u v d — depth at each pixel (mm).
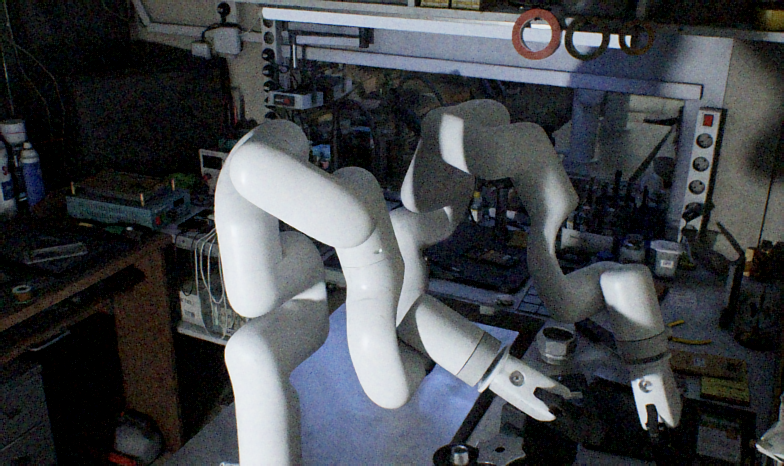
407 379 1079
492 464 1121
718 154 2021
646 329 1170
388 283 1077
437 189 1489
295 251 1146
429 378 1586
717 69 1954
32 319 1921
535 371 1067
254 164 961
